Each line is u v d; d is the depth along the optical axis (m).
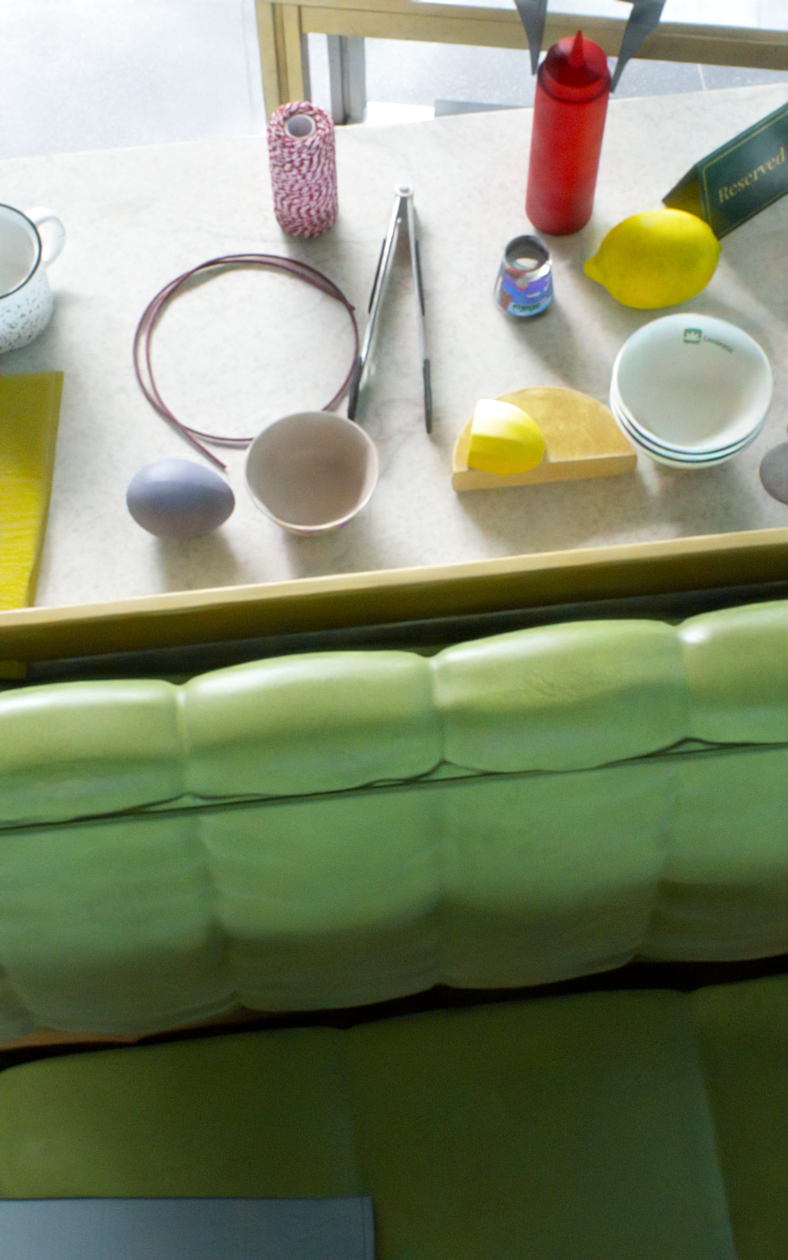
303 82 1.909
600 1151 1.741
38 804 1.386
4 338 1.577
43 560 1.524
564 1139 1.744
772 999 1.804
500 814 1.474
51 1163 1.746
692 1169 1.740
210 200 1.661
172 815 1.406
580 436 1.534
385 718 1.391
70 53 2.794
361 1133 1.757
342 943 1.626
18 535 1.520
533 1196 1.722
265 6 1.822
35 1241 1.706
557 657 1.401
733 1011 1.802
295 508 1.531
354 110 2.541
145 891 1.507
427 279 1.628
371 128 1.691
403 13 1.816
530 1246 1.703
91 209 1.658
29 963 1.594
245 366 1.594
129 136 2.734
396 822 1.472
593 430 1.537
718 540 1.460
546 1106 1.757
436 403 1.579
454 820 1.490
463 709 1.395
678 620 1.466
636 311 1.614
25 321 1.572
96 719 1.389
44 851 1.438
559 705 1.390
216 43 2.800
